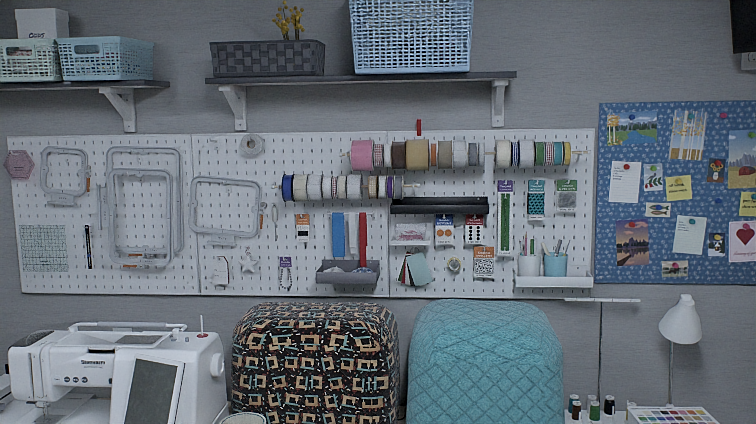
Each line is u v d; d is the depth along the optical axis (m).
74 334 2.071
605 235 2.229
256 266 2.358
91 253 2.413
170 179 2.284
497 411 1.886
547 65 2.182
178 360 1.901
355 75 2.050
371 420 2.044
